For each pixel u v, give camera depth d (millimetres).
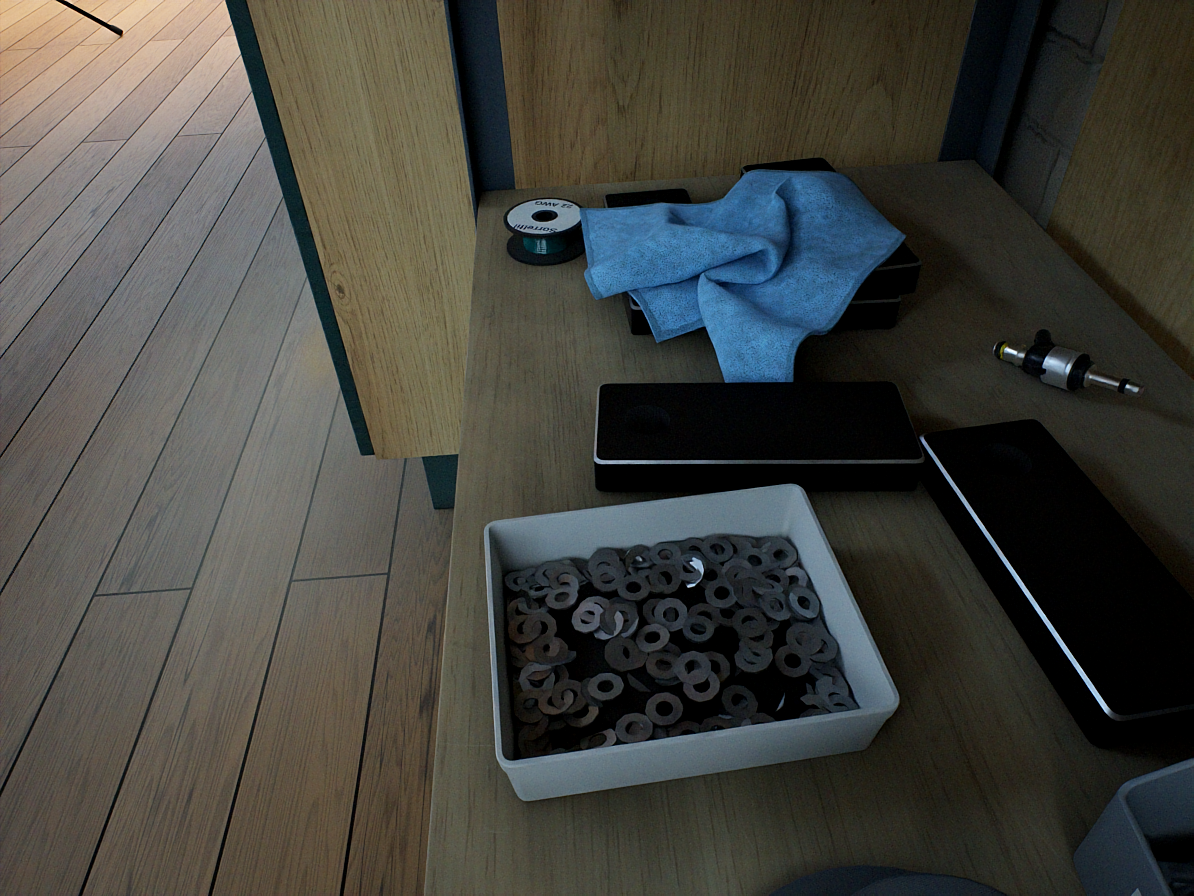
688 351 480
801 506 346
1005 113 610
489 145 627
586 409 444
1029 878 262
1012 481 364
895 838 273
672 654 313
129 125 2126
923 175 639
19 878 741
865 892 205
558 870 269
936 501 381
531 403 450
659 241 483
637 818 281
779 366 427
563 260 559
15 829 775
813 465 380
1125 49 544
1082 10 695
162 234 1665
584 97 729
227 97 2253
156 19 2879
